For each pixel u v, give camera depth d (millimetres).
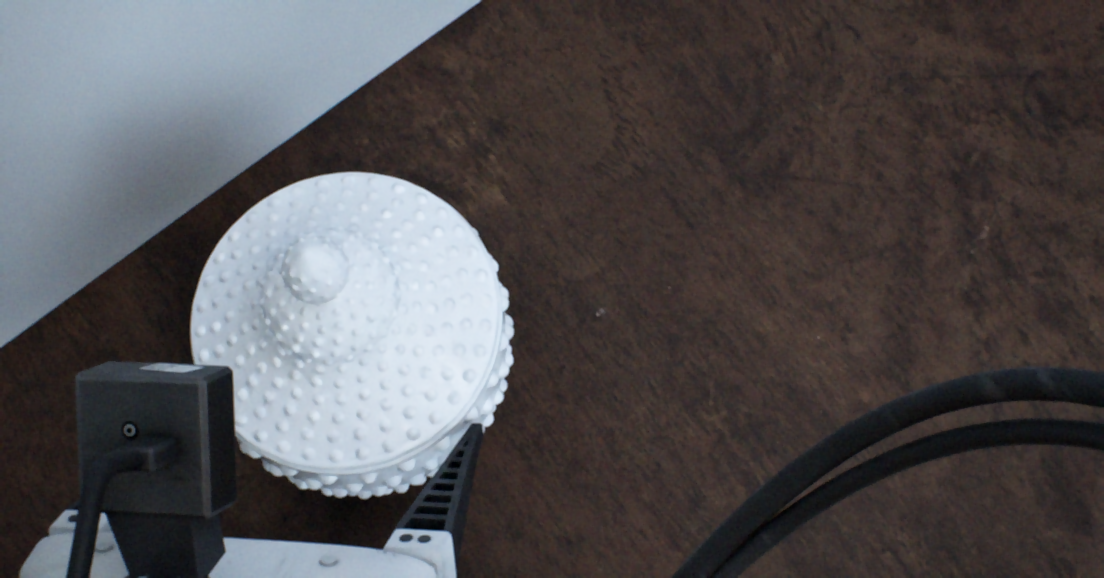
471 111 940
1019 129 912
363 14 901
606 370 897
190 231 936
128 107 842
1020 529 859
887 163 913
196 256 932
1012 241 896
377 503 890
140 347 922
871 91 924
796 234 907
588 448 888
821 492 466
